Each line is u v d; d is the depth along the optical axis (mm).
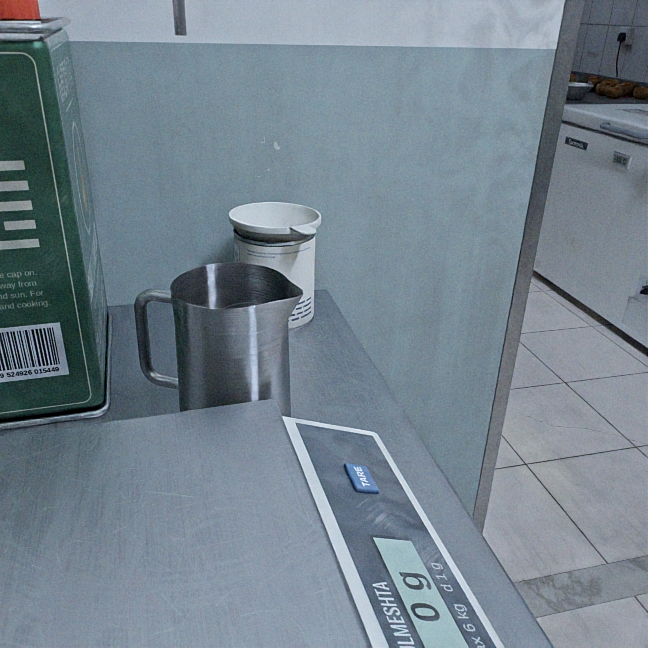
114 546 353
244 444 439
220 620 313
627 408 2227
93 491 393
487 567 456
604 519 1732
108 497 388
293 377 683
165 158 788
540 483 1858
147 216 814
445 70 826
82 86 729
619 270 2670
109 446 433
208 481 404
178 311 507
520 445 2019
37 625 307
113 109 748
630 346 2648
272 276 566
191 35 733
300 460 462
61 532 362
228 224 846
